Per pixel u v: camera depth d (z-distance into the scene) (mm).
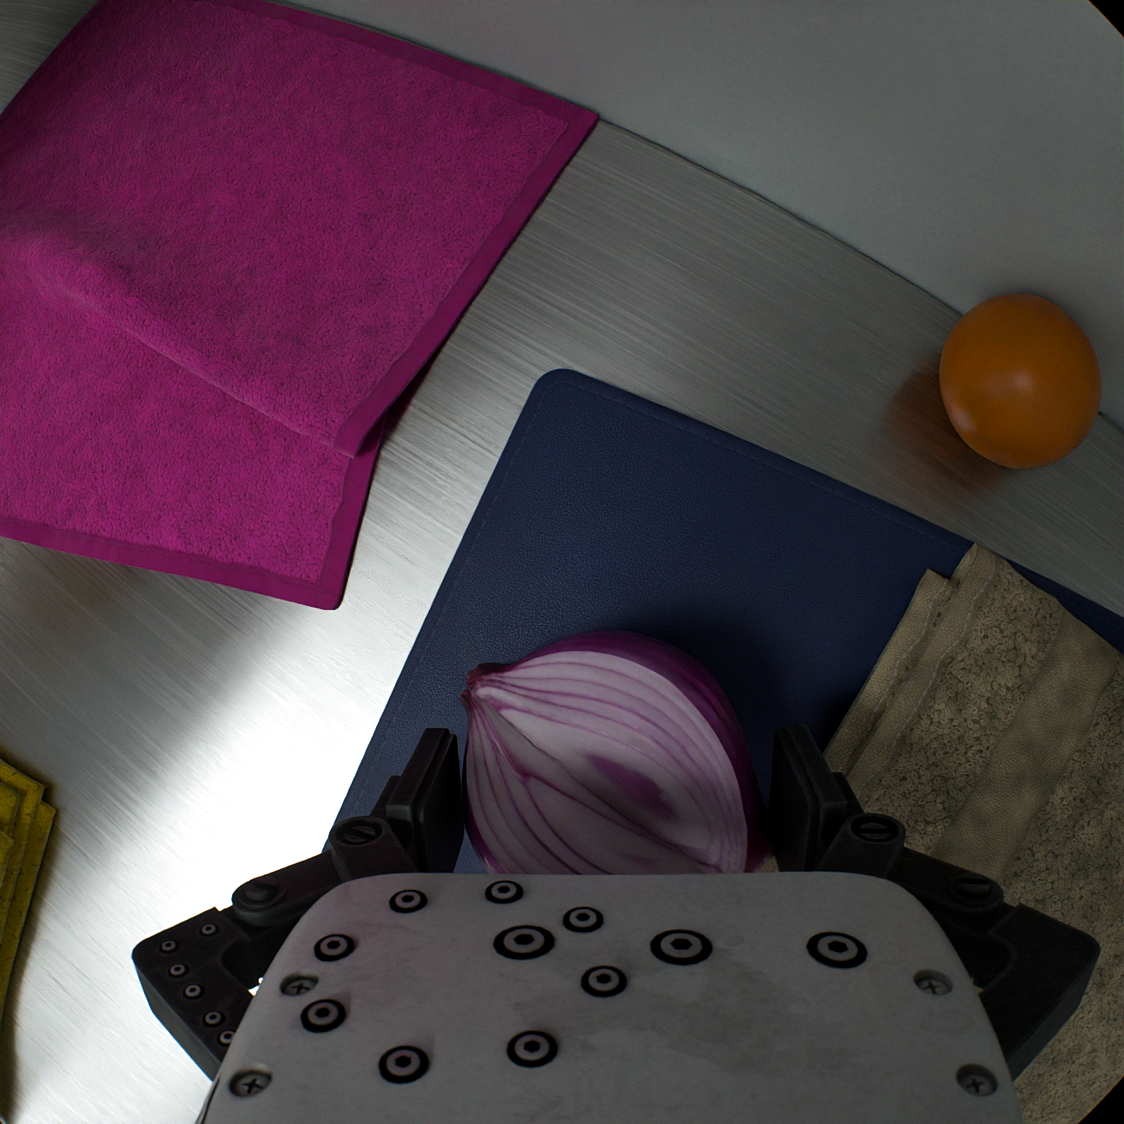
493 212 253
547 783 179
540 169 254
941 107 168
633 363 243
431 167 258
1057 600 210
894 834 137
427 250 253
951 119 170
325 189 260
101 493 250
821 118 200
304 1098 73
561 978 92
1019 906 118
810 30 171
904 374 235
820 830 144
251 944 125
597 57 230
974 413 202
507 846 166
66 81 286
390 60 268
